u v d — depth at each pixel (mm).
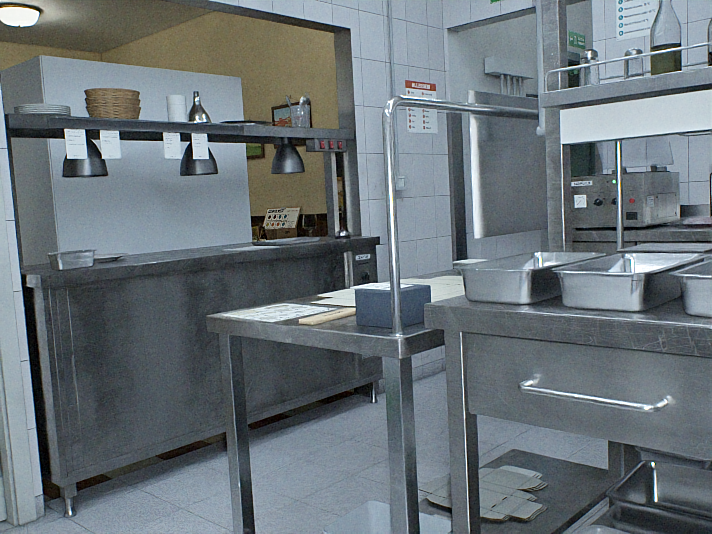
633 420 1086
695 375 1017
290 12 3447
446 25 4333
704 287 1028
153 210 3529
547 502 1994
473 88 4612
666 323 1025
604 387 1112
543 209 1770
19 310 2546
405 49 4095
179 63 7014
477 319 1246
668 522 1444
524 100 1688
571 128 1529
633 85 1352
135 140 3210
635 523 1490
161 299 2838
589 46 5826
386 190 1316
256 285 3218
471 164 1535
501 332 1215
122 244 3410
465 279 1311
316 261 3490
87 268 2648
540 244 5317
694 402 1022
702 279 1026
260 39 6165
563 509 1946
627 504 1492
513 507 1955
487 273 1273
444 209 4415
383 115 1303
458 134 4449
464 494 1339
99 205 3318
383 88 3963
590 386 1128
